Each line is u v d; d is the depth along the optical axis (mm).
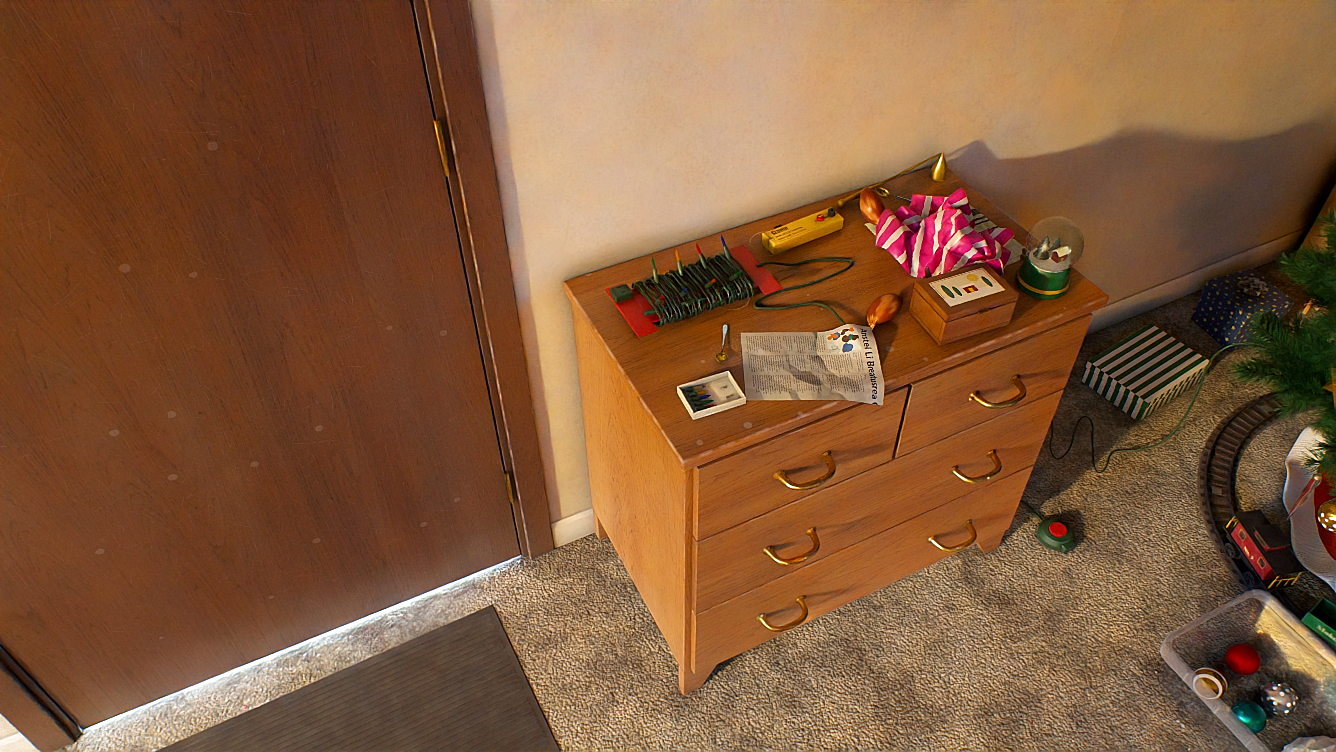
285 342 1493
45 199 1203
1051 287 1589
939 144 1868
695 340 1544
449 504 1900
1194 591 2037
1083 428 2360
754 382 1476
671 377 1487
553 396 1836
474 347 1670
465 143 1398
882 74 1688
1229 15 2013
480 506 1945
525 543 2090
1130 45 1933
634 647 1963
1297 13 2113
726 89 1560
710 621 1709
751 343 1536
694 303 1551
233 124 1247
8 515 1469
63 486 1480
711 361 1510
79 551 1572
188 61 1175
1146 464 2280
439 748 1817
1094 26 1851
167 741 1837
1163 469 2268
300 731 1843
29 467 1433
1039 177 2075
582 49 1400
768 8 1497
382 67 1286
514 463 1888
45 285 1271
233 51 1191
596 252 1656
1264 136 2373
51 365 1346
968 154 1925
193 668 1872
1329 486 2210
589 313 1593
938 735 1825
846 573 1830
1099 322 2580
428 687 1903
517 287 1628
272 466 1638
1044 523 2138
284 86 1245
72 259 1265
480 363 1700
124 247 1286
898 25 1634
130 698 1847
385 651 1961
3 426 1372
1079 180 2147
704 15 1455
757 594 1723
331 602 1929
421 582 2016
